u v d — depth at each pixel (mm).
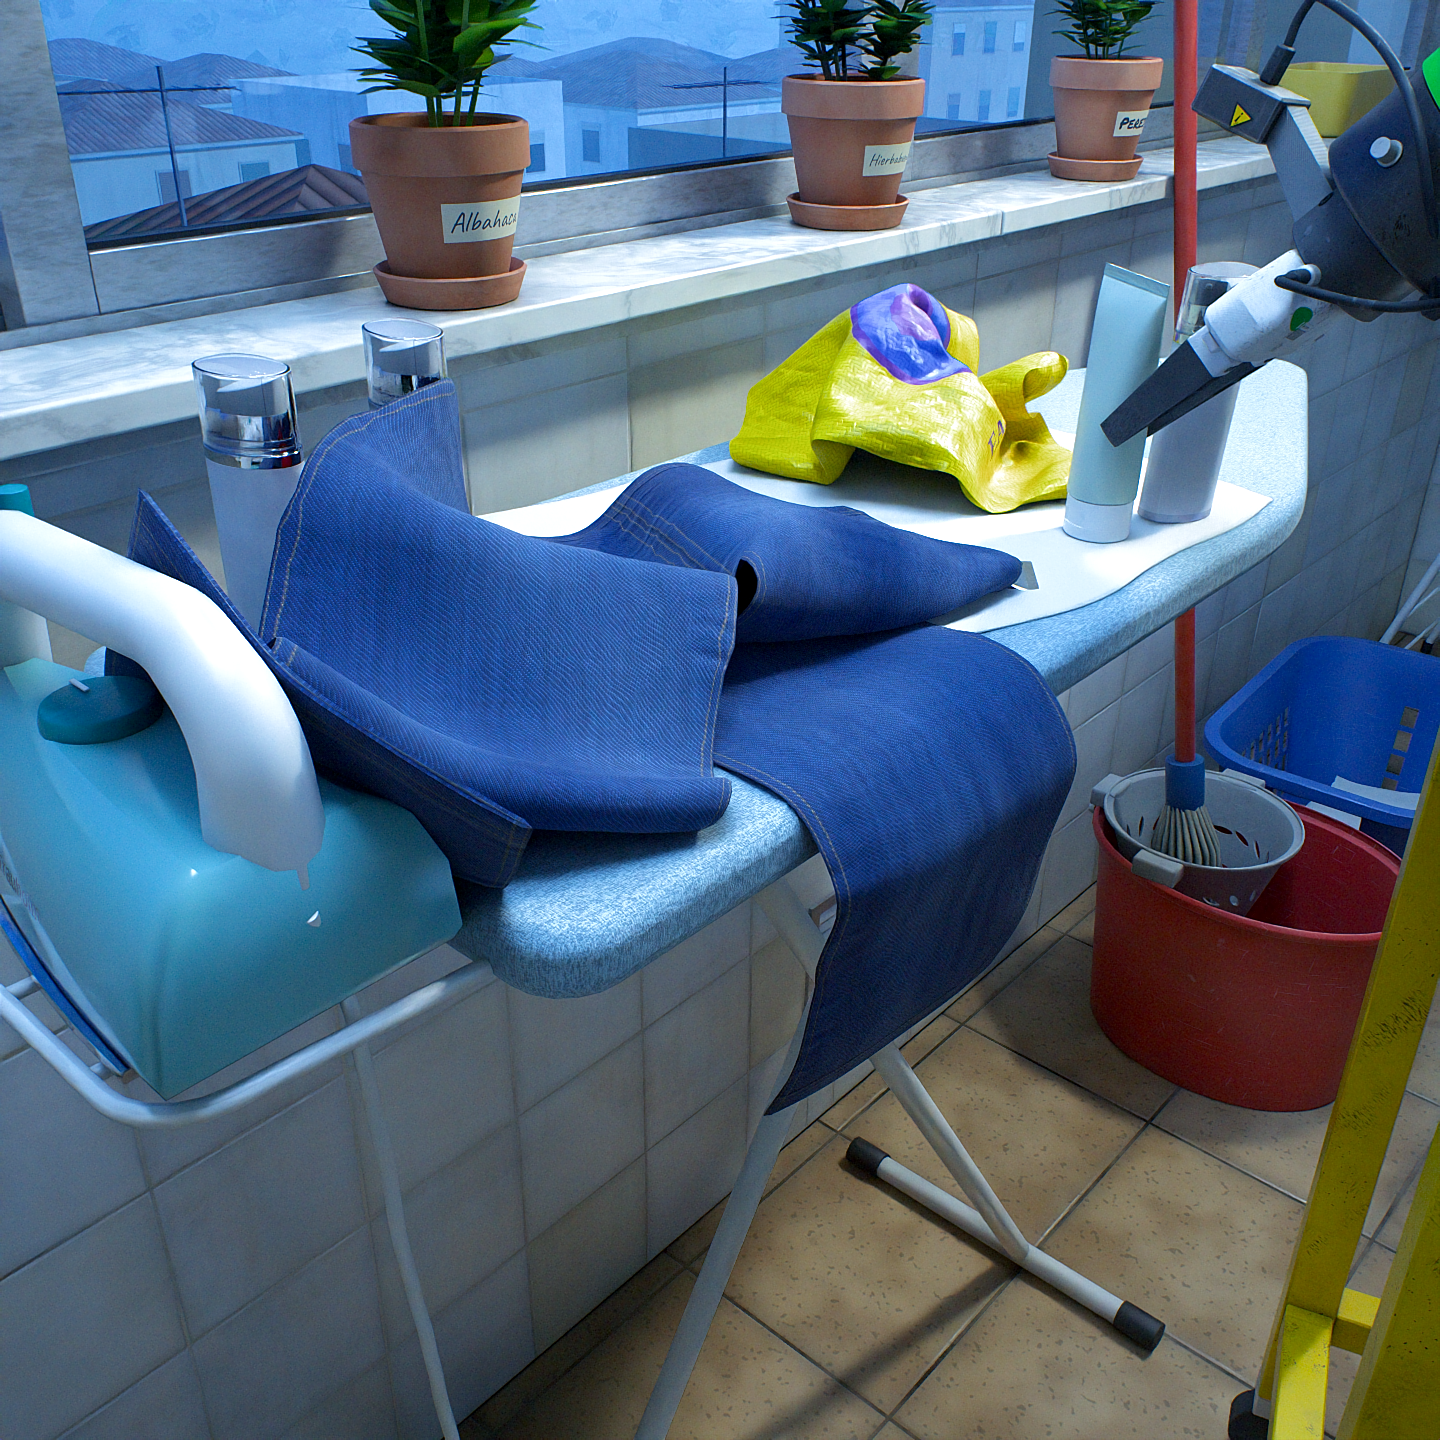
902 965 645
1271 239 1775
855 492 901
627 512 796
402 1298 1154
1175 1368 1329
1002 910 704
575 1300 1351
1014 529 842
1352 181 654
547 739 564
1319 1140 1589
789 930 868
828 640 692
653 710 586
